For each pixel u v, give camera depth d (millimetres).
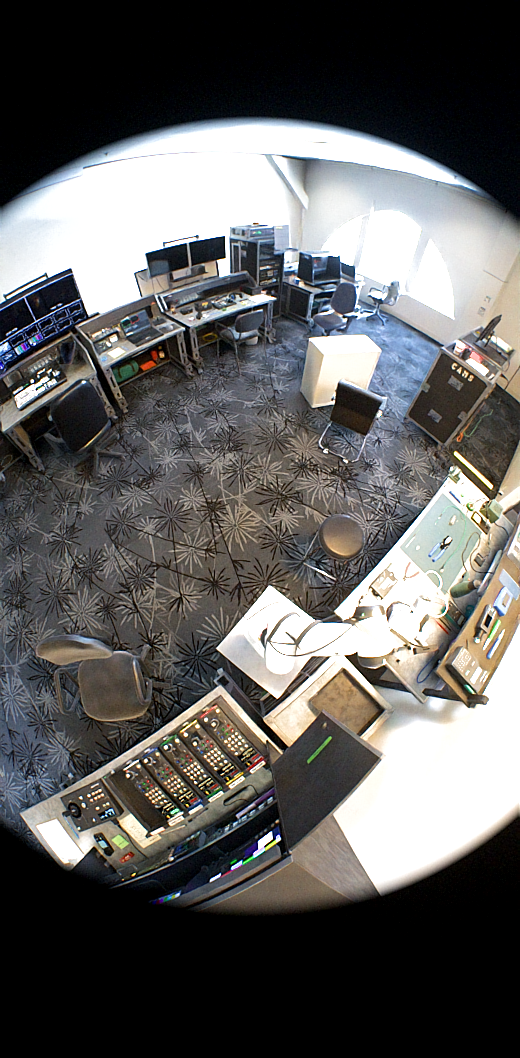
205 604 2203
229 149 2293
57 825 807
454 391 2339
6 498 2635
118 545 2415
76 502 2614
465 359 2087
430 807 539
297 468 2813
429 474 2829
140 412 3190
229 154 2528
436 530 1549
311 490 2697
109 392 3090
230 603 2210
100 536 2451
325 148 1864
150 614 2150
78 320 2605
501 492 2684
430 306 4026
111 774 983
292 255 5249
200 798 945
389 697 1488
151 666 1962
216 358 3705
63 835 780
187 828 912
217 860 640
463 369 2112
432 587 1392
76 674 1883
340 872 353
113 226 2772
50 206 1917
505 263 2176
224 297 3111
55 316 2364
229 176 2935
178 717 1206
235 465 2820
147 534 2469
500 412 3494
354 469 2824
